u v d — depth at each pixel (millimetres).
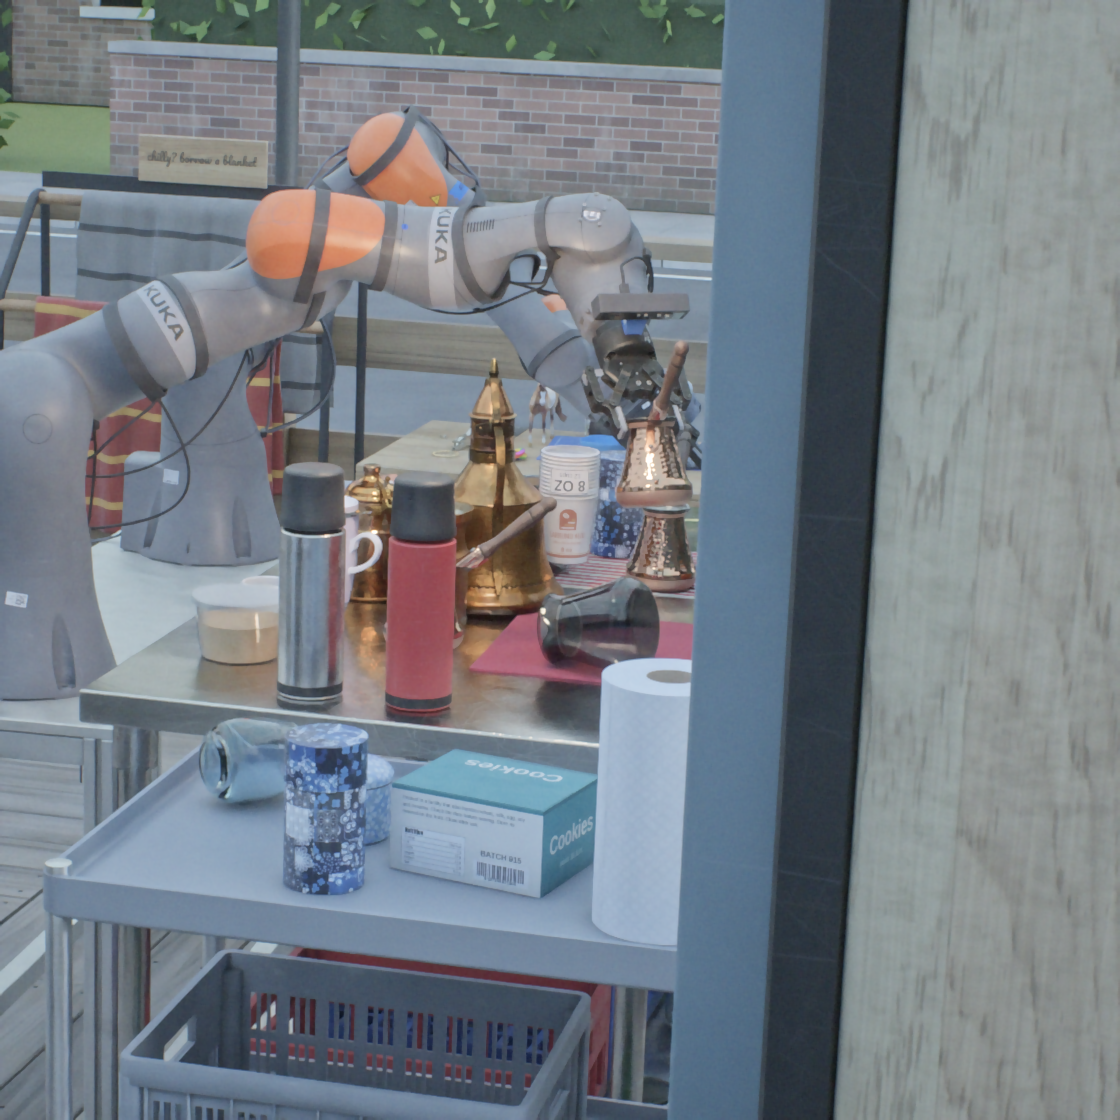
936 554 670
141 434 6193
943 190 651
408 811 2531
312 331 6058
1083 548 659
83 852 2529
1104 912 676
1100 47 633
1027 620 667
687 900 766
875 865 692
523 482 3504
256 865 2545
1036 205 645
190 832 2630
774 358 726
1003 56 640
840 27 647
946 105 647
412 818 2530
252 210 6240
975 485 664
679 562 3626
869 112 649
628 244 3500
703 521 741
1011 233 648
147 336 3507
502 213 3522
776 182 716
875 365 661
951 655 674
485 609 3457
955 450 663
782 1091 709
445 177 4115
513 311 4114
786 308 722
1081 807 672
